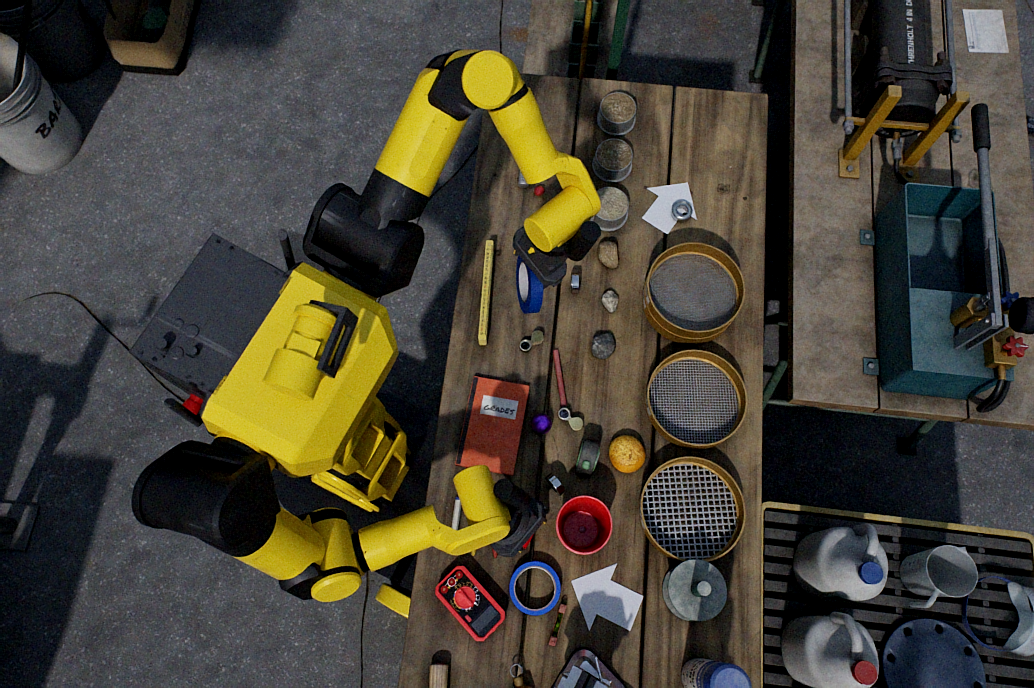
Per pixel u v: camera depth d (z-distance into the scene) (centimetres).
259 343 110.6
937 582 193.2
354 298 115.2
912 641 187.2
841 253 202.3
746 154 188.5
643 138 189.9
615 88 194.4
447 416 168.1
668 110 192.4
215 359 109.1
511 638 154.1
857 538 179.0
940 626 189.4
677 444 164.5
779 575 200.3
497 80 113.9
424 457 230.8
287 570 120.8
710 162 187.8
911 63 197.0
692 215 183.2
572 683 138.6
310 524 129.0
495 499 134.5
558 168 125.3
